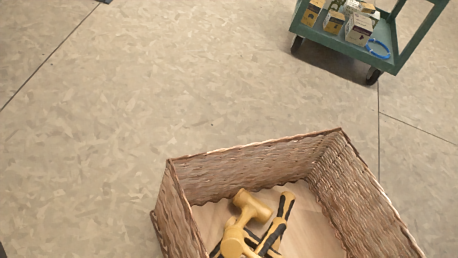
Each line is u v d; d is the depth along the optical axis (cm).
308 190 127.3
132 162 117.5
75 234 99.2
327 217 121.8
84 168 111.8
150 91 137.1
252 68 159.6
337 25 165.1
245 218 107.8
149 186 114.1
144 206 109.7
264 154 104.7
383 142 153.7
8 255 90.9
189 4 176.1
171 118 132.2
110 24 153.5
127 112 128.7
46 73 129.4
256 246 101.0
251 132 138.0
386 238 101.0
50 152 111.8
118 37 150.0
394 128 161.1
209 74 150.6
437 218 136.4
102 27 151.2
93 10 157.3
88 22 150.9
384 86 177.9
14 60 129.1
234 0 188.1
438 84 193.3
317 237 117.1
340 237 117.3
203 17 172.6
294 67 167.7
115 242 101.0
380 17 191.3
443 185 148.0
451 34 235.7
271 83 157.0
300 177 127.3
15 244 93.1
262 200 120.2
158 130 127.6
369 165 143.6
